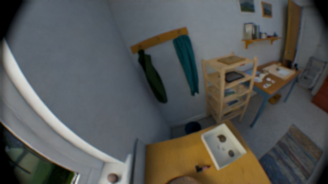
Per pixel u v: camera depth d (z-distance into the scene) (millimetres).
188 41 747
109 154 258
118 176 250
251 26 590
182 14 657
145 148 493
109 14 511
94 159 277
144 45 797
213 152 351
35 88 73
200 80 1111
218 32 769
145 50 841
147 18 655
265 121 899
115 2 495
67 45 176
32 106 86
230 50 894
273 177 323
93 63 321
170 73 1020
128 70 712
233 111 1078
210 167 298
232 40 818
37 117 103
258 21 619
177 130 1522
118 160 284
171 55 902
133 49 803
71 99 186
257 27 579
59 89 147
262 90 681
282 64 754
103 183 218
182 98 1246
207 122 1430
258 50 878
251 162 224
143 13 619
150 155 450
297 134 407
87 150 232
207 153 361
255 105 1220
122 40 720
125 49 751
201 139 440
